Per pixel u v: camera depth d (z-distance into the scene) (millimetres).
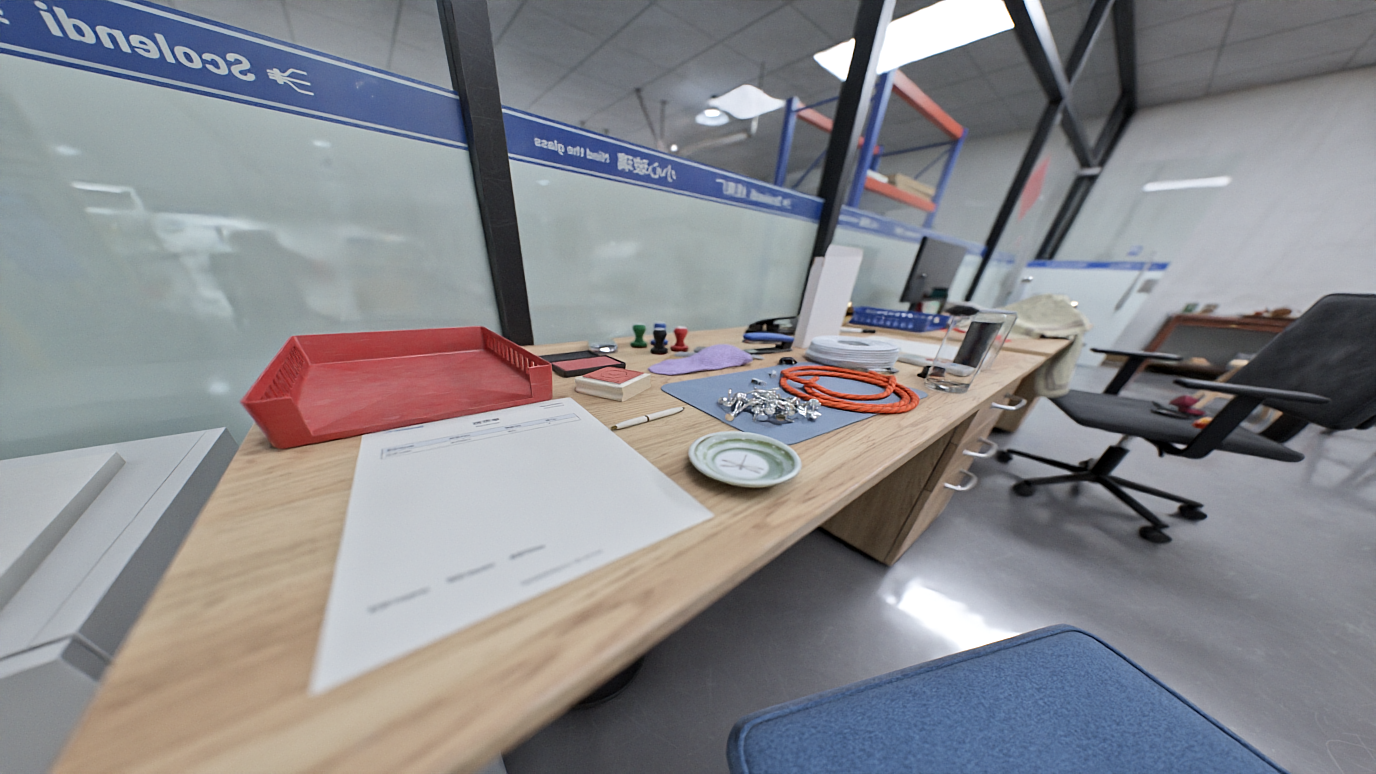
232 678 148
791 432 400
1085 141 2780
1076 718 333
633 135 4696
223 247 497
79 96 394
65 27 374
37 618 254
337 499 259
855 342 767
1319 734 644
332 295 585
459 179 620
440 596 188
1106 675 372
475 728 136
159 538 344
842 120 1128
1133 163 3482
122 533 332
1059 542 1098
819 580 919
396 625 172
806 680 691
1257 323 2893
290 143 494
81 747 126
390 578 197
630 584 201
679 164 856
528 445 347
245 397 299
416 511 250
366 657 158
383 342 595
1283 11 2159
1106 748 314
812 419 439
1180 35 2401
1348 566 1055
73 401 475
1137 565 1020
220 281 508
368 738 132
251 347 554
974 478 950
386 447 331
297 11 2582
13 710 230
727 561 220
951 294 2501
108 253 445
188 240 477
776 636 772
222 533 223
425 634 169
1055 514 1232
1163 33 2390
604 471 309
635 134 4657
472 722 138
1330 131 2771
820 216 1308
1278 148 2938
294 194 515
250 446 323
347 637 166
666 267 958
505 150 607
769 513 266
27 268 417
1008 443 1767
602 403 464
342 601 183
